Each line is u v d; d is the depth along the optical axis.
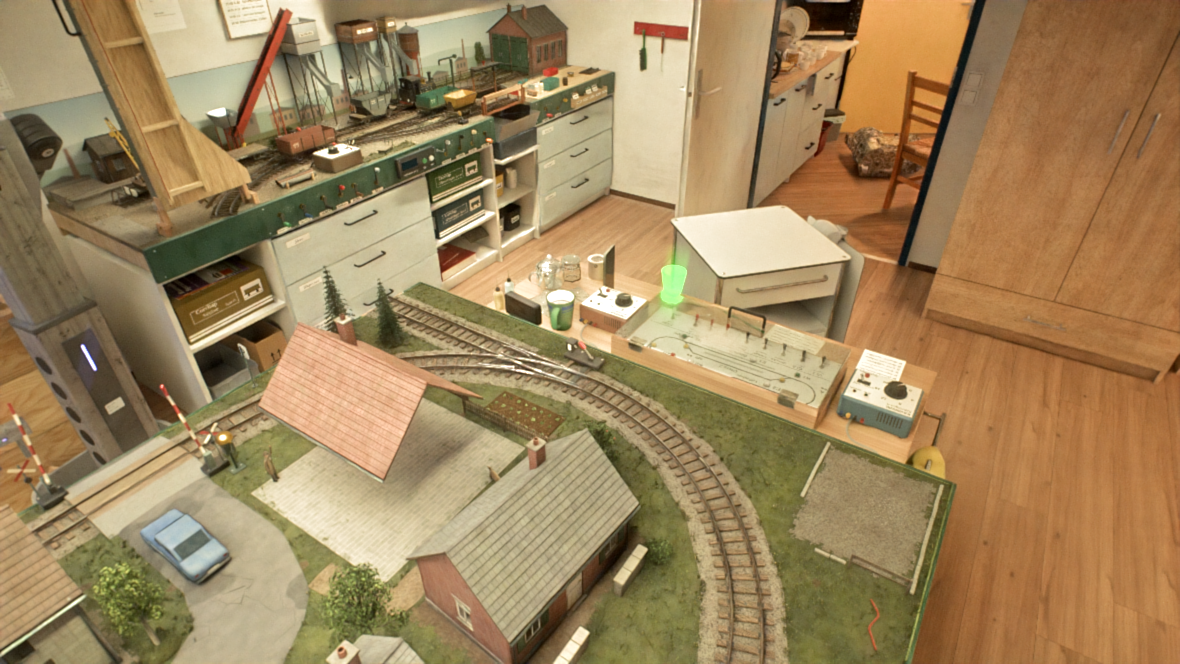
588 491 1.078
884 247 4.015
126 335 2.739
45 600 0.896
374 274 3.062
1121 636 1.938
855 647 1.032
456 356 1.660
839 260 2.038
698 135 3.182
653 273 3.763
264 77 2.949
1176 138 2.458
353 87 3.469
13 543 0.895
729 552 1.171
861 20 5.337
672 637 1.047
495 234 3.795
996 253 2.990
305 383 1.196
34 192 1.696
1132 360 2.893
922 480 1.320
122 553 1.186
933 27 5.344
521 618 0.940
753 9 3.269
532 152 3.830
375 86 3.582
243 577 1.140
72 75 2.451
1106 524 2.276
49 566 0.910
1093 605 2.021
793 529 1.221
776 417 1.474
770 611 1.081
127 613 0.937
